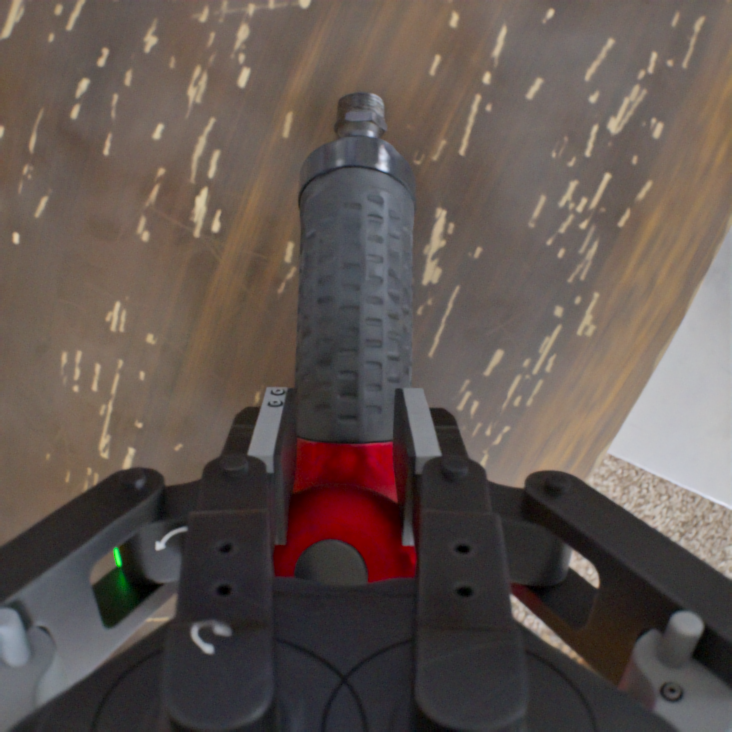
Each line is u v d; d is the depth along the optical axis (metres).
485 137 0.225
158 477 0.110
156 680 0.068
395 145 0.226
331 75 0.217
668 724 0.061
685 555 0.089
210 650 0.063
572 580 0.113
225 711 0.055
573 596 0.109
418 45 0.212
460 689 0.059
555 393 0.263
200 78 0.216
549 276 0.245
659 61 0.211
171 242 0.240
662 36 0.208
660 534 0.095
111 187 0.231
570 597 0.109
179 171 0.229
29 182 0.229
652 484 1.338
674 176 0.228
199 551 0.083
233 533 0.087
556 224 0.237
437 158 0.228
